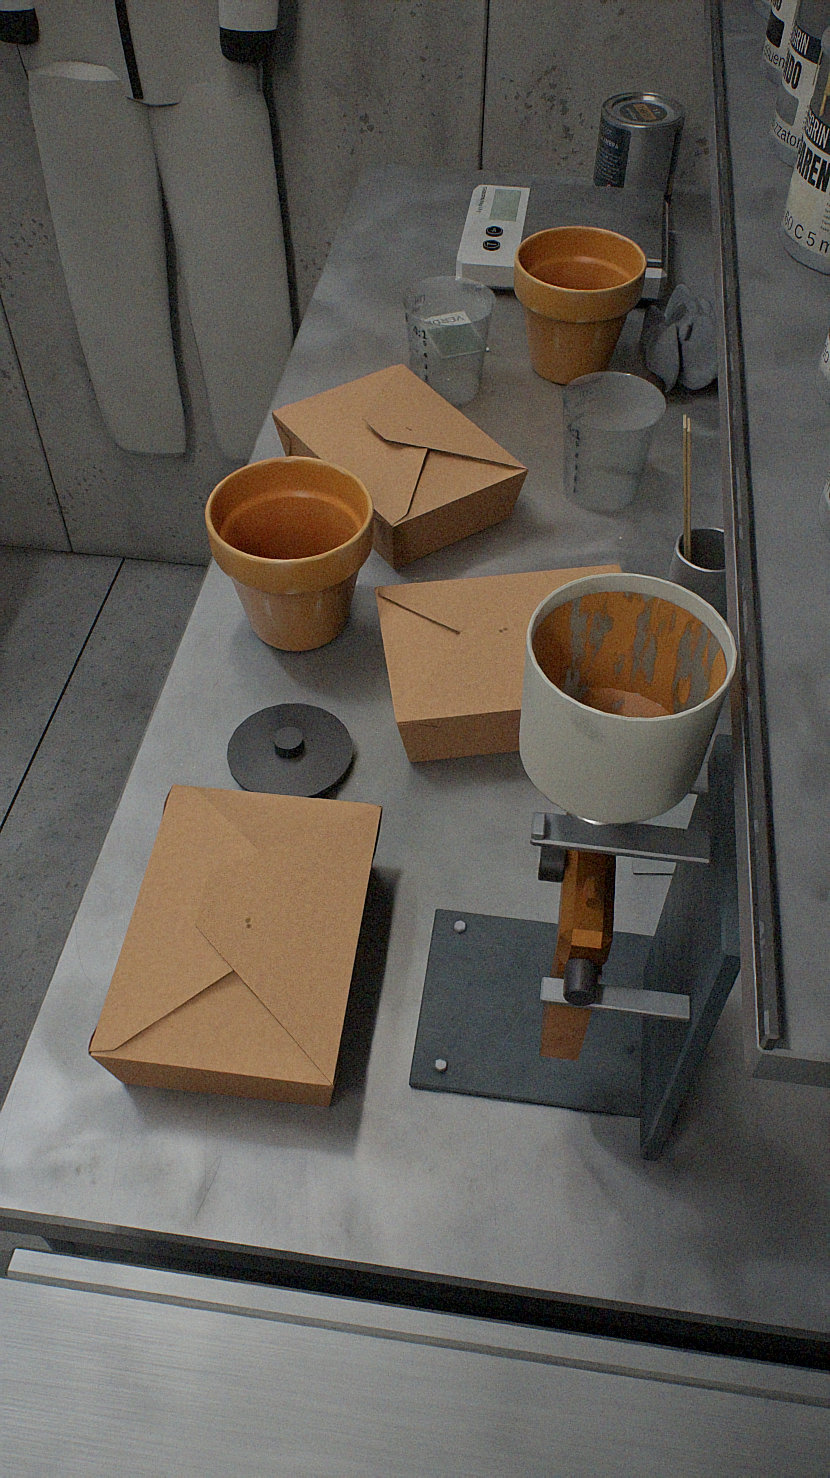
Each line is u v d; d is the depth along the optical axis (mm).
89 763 2161
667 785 566
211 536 972
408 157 1798
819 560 620
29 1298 552
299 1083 737
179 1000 756
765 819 495
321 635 1048
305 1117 784
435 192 1640
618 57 1653
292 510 1063
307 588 970
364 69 1712
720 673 567
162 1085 789
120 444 2202
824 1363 788
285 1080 735
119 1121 781
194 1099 792
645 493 1213
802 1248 732
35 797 2109
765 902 469
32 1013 1837
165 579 2483
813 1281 720
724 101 996
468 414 1300
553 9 1619
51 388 2216
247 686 1035
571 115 1719
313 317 1428
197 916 783
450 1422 520
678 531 1174
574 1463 510
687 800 954
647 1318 717
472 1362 535
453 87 1713
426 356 1264
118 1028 749
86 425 2270
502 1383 530
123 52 1660
